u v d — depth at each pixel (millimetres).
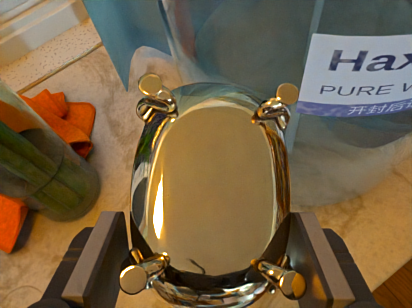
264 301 350
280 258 105
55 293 86
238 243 102
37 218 425
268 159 110
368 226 369
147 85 105
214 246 101
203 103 113
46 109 471
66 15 543
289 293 92
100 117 480
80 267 89
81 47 540
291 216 113
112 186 430
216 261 100
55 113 473
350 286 88
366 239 363
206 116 112
